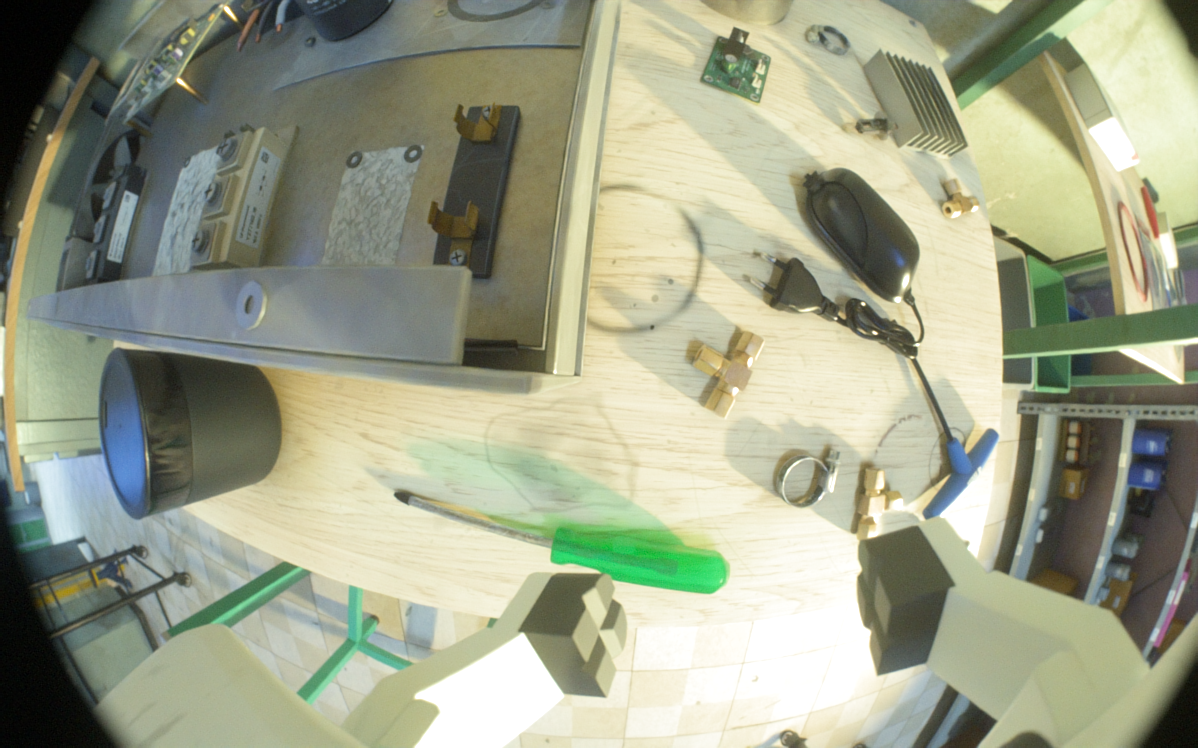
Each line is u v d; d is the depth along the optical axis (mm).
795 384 221
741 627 826
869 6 255
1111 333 166
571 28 142
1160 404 429
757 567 214
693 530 212
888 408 227
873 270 207
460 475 202
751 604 212
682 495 212
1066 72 183
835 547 219
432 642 757
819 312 215
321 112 131
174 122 117
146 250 114
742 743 805
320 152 131
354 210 132
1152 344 116
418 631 756
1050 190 459
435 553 198
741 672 819
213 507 179
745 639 825
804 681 832
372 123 134
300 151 130
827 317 216
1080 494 723
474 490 203
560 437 208
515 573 202
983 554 908
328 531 191
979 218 247
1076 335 212
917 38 259
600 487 209
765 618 213
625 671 796
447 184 136
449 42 137
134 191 102
